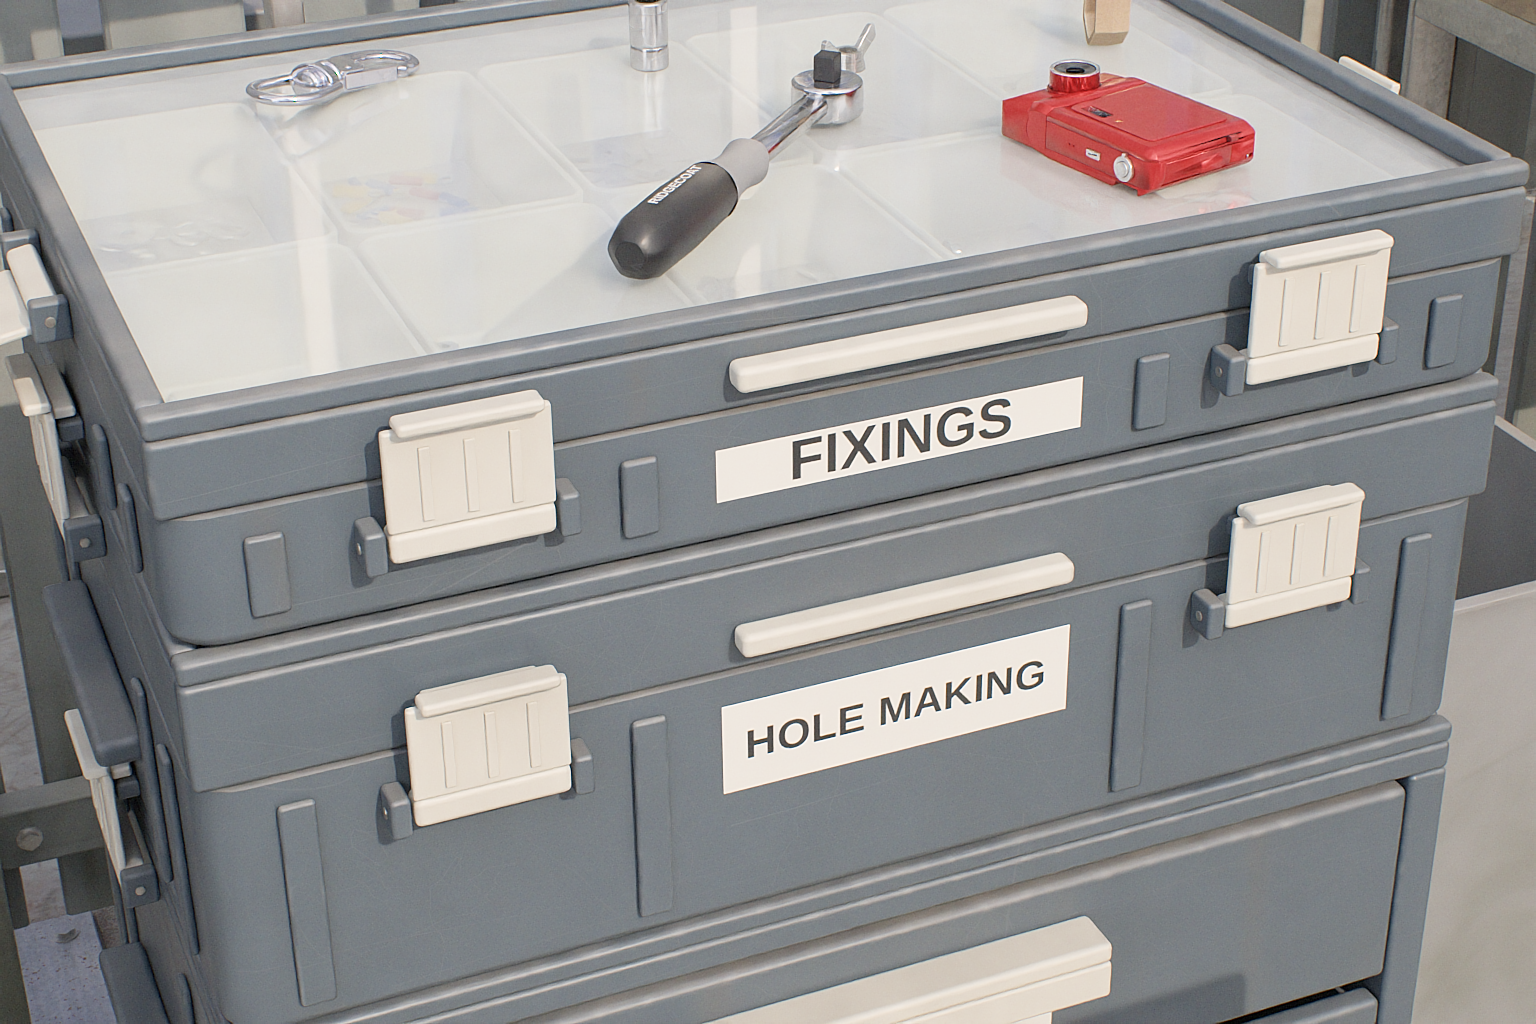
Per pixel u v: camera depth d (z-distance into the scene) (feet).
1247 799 3.668
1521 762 5.398
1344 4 6.774
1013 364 3.164
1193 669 3.512
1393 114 3.552
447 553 2.967
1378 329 3.305
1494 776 5.385
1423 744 3.760
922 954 3.541
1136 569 3.391
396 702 3.030
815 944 3.479
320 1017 3.217
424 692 3.020
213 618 2.887
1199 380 3.291
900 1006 3.460
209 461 2.798
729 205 3.226
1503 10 5.644
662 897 3.304
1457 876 5.498
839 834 3.393
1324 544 3.436
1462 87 6.668
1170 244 3.177
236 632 2.904
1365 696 3.667
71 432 3.304
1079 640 3.407
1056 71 3.509
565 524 2.954
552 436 2.953
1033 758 3.469
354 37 3.922
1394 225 3.303
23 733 7.806
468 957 3.241
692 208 3.139
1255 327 3.225
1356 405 3.434
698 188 3.170
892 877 3.466
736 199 3.248
